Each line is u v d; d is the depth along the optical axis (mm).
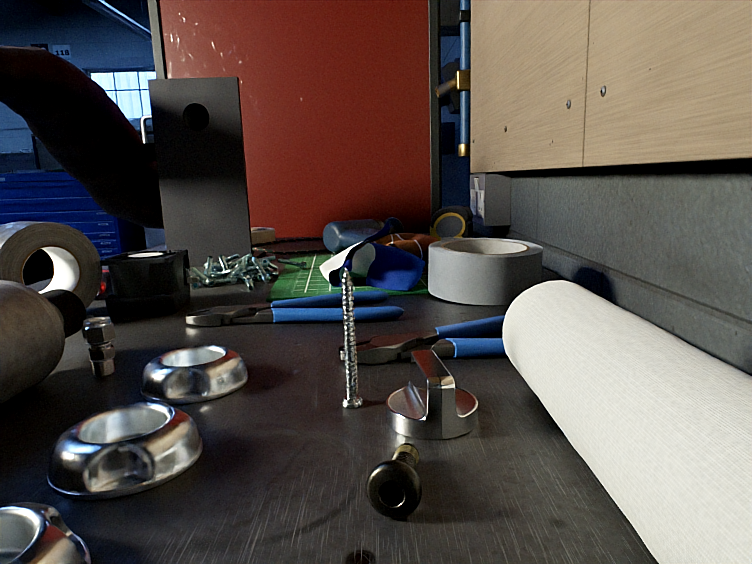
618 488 159
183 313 490
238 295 561
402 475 181
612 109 423
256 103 1140
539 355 239
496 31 807
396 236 619
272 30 1112
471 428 247
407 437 243
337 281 585
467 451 229
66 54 8180
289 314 440
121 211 803
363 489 204
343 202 1183
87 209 4907
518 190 843
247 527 184
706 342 368
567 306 248
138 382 322
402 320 442
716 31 293
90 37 8148
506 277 477
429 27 1108
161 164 735
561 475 209
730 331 342
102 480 206
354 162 1166
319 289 562
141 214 825
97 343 328
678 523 128
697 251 375
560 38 534
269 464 224
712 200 356
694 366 163
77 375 338
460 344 342
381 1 1103
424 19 1110
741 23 273
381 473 183
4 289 297
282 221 1190
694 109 315
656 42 354
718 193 350
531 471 212
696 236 376
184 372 293
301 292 550
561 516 184
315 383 311
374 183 1175
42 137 649
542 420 256
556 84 550
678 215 397
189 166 736
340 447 236
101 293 591
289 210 1185
